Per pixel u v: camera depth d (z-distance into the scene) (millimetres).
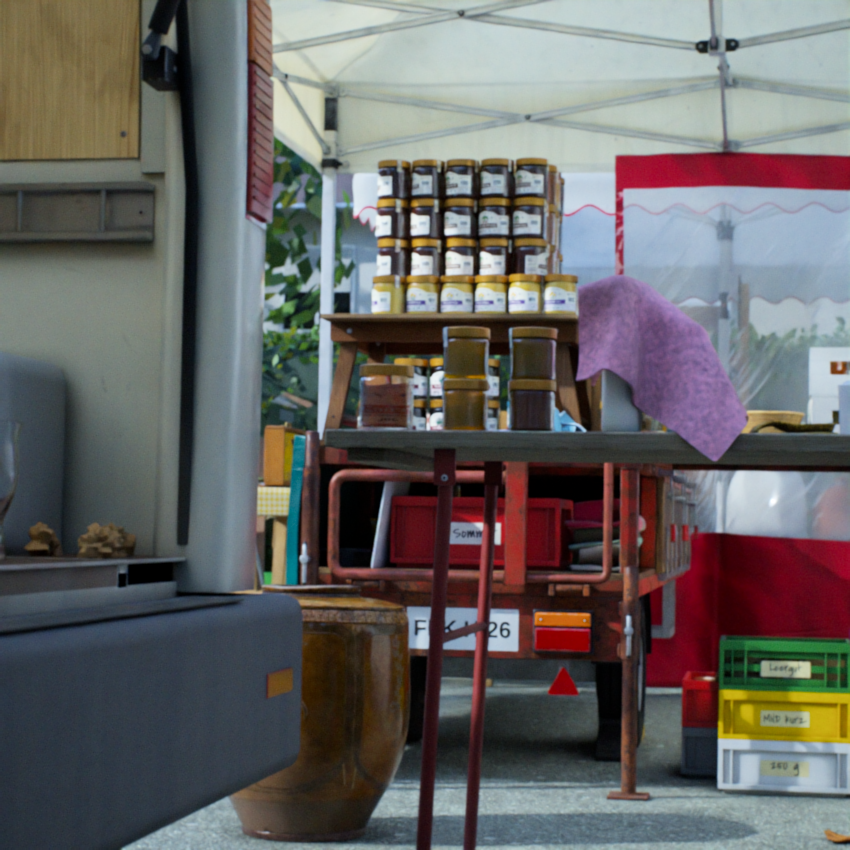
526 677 5388
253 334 2405
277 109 6603
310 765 3634
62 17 2481
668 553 5396
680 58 6949
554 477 5603
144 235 2435
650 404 2808
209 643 2016
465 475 4475
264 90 2416
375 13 6582
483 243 4758
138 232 2437
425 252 4772
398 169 4790
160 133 2452
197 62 2351
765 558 6912
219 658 2054
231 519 2326
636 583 4393
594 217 10020
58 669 1589
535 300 4630
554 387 2847
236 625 2119
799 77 6958
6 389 2261
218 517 2316
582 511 4579
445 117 7212
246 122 2364
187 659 1941
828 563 6877
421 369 4648
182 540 2312
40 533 2214
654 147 7073
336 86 7240
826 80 6948
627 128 7092
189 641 1947
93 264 2472
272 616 2275
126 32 2466
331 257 7215
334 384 4748
